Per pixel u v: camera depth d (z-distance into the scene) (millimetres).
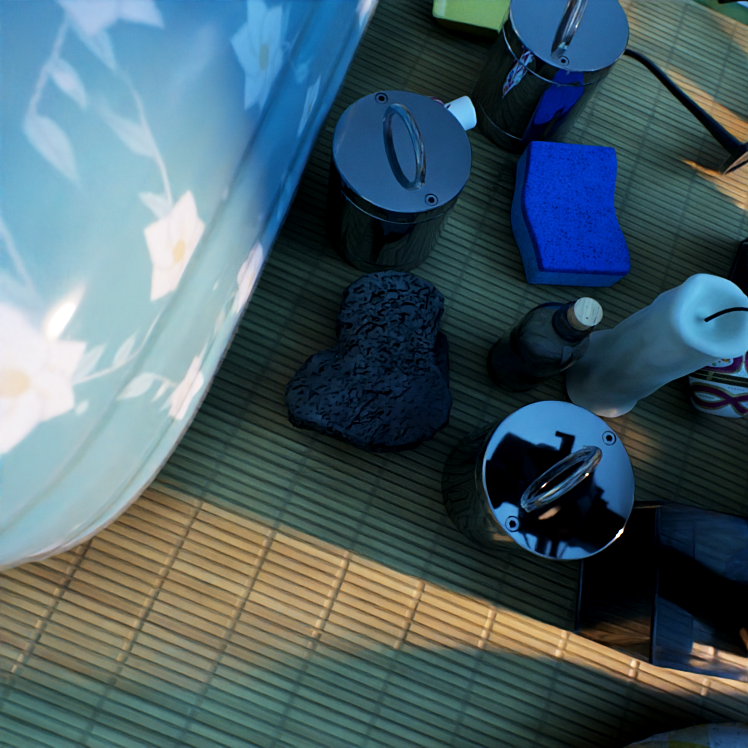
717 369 350
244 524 322
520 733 315
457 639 323
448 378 337
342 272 370
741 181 436
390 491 339
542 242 365
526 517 264
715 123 394
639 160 427
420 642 320
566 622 334
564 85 348
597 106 435
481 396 362
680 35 466
